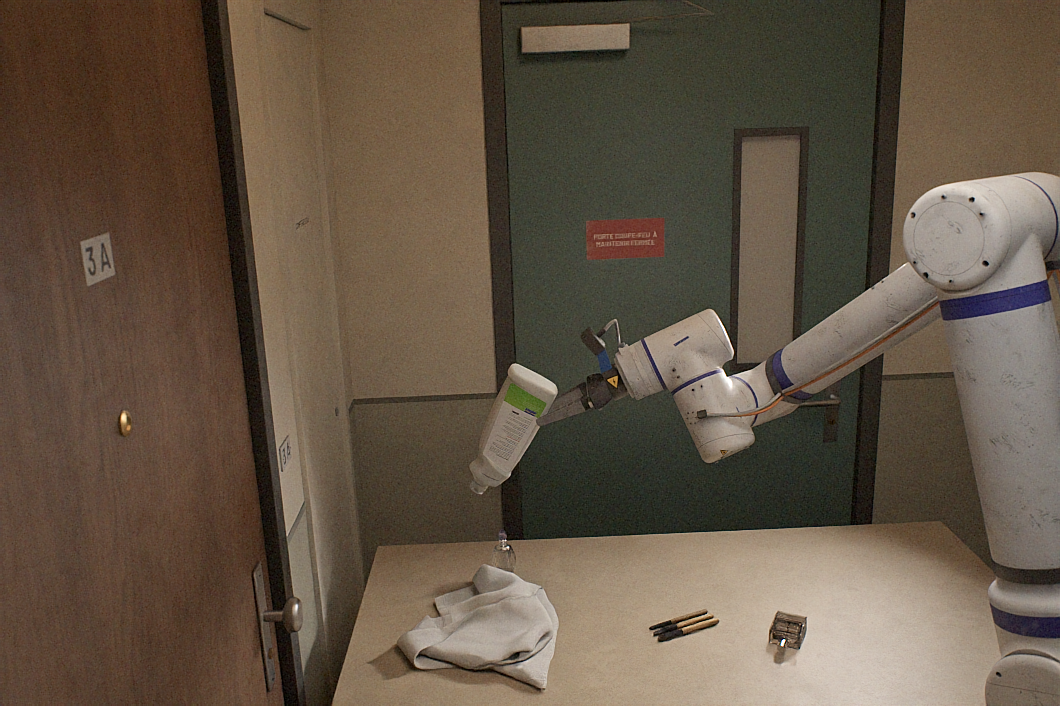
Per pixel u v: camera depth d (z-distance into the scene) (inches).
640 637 66.37
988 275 43.43
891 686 59.63
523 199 90.64
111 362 37.75
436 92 87.26
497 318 92.68
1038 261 44.15
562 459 97.88
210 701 47.92
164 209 44.54
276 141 64.13
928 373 96.34
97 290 36.71
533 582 74.67
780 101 89.10
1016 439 44.21
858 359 58.53
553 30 84.70
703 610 68.82
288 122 70.91
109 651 36.26
